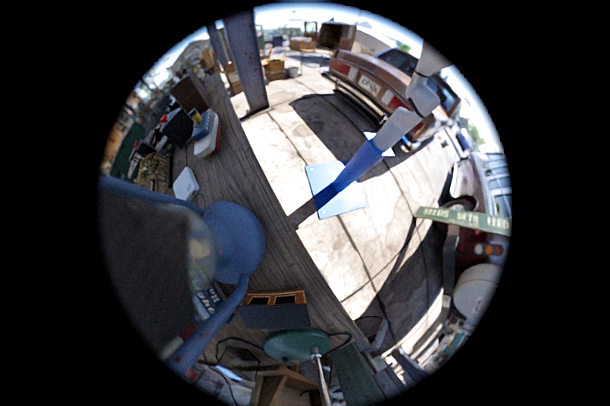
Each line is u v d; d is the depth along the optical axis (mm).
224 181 189
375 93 669
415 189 1105
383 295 873
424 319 778
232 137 205
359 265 916
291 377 91
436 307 818
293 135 1073
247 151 201
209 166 191
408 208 1047
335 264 907
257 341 138
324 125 1127
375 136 367
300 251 180
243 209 148
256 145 1029
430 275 933
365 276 901
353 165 583
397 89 439
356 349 166
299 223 941
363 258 928
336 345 146
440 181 1234
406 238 988
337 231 951
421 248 985
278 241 180
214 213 129
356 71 578
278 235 182
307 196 979
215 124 174
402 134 259
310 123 1119
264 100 1005
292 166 1013
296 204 963
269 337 134
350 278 893
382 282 898
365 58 383
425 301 855
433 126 448
